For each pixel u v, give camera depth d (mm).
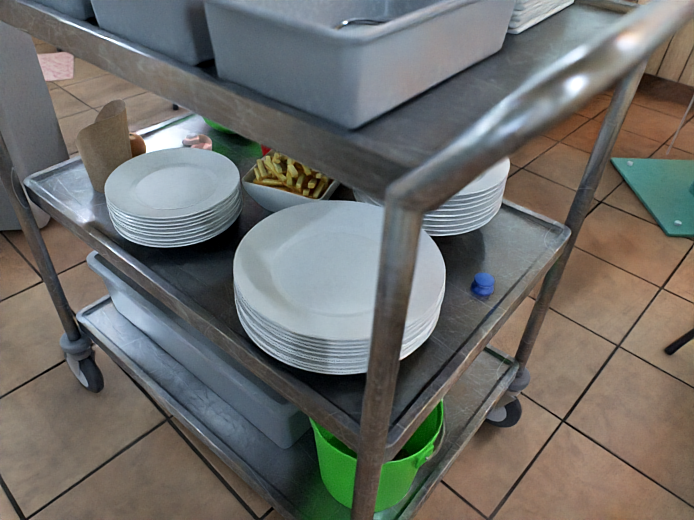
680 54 2438
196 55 462
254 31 383
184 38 448
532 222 845
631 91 687
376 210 726
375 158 349
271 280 629
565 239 801
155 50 479
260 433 902
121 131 821
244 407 891
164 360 1012
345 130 367
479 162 272
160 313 913
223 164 828
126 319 1089
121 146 833
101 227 804
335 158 373
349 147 359
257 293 602
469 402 960
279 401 946
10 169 847
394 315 378
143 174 813
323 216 722
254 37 386
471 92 442
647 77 2567
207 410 932
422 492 824
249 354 619
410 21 361
